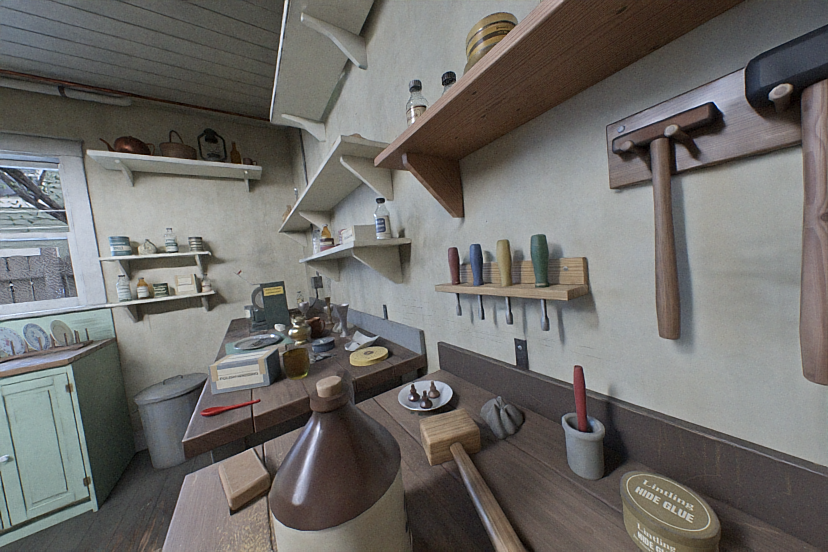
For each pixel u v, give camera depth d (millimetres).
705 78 323
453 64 665
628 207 402
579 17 289
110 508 1484
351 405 290
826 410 281
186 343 2152
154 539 1272
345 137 801
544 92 423
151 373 2034
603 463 396
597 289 451
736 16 298
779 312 298
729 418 340
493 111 464
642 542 295
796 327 290
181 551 354
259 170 2220
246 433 634
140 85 1809
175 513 414
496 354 661
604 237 433
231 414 661
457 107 439
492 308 654
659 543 280
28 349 1532
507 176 573
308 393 732
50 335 1643
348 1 889
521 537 326
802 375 291
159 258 2045
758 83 254
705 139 319
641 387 416
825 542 279
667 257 342
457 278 677
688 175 345
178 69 1710
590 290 461
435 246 818
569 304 494
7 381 1316
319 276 2107
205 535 373
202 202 2220
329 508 228
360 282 1405
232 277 2331
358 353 958
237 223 2356
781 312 297
